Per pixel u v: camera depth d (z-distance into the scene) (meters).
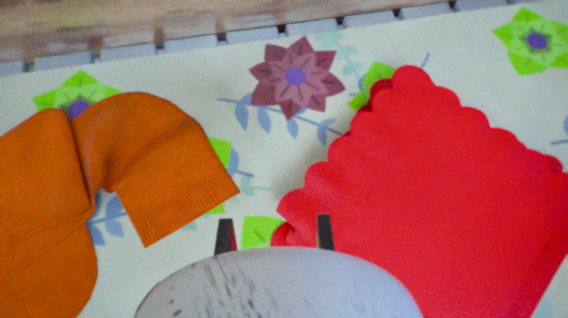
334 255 0.110
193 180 0.363
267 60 0.413
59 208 0.335
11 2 0.348
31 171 0.352
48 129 0.363
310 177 0.338
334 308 0.095
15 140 0.359
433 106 0.364
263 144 0.380
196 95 0.396
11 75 0.398
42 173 0.352
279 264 0.104
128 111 0.379
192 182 0.362
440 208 0.336
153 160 0.353
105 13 0.375
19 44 0.388
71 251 0.338
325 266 0.105
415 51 0.422
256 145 0.379
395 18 0.452
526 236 0.332
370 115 0.358
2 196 0.346
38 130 0.365
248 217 0.355
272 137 0.383
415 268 0.320
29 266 0.333
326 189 0.335
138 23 0.393
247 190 0.364
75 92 0.393
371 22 0.434
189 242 0.346
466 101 0.403
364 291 0.101
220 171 0.367
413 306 0.109
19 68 0.402
